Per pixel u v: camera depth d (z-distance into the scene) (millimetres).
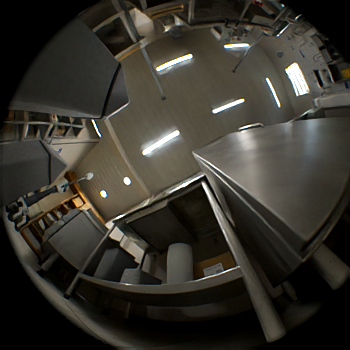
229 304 258
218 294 180
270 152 294
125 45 380
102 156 2566
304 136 227
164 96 2267
